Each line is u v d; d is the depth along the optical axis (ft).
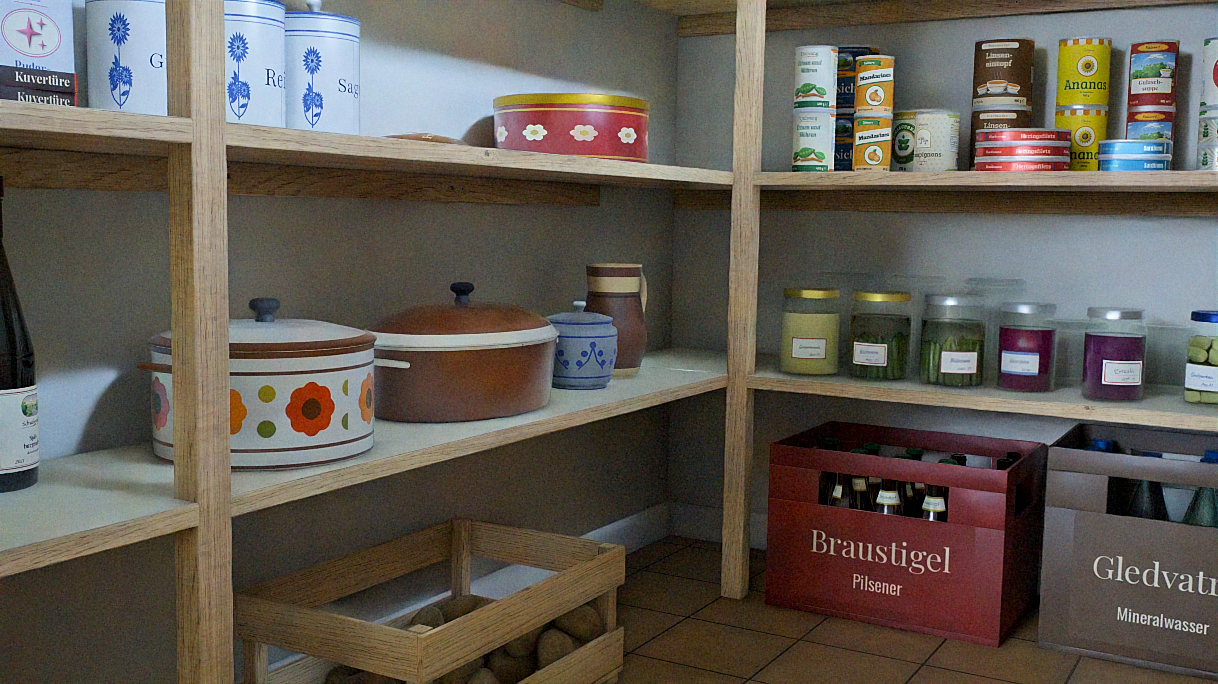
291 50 4.730
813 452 6.737
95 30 4.018
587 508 7.551
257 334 4.176
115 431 4.516
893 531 6.540
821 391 6.685
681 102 8.210
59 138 3.448
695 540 8.319
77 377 4.362
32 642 4.275
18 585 4.213
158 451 4.245
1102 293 6.963
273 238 5.136
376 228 5.692
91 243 4.375
